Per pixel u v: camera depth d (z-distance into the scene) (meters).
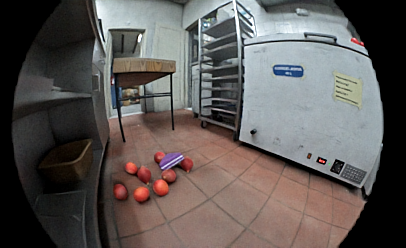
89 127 0.436
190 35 2.325
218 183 0.477
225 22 0.682
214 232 0.243
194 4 1.560
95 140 0.473
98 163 0.377
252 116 0.698
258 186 0.427
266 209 0.296
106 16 0.949
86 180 0.256
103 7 0.741
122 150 0.731
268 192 0.378
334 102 0.240
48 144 0.195
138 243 0.171
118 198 0.308
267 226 0.222
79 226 0.079
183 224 0.275
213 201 0.377
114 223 0.211
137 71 0.769
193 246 0.193
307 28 0.410
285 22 0.583
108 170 0.486
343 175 0.171
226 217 0.298
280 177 0.452
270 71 0.518
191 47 2.539
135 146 0.811
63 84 0.258
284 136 0.530
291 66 0.401
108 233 0.160
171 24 1.971
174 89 2.470
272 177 0.467
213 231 0.247
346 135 0.186
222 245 0.192
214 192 0.424
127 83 1.412
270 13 0.655
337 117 0.235
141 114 2.135
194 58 2.704
